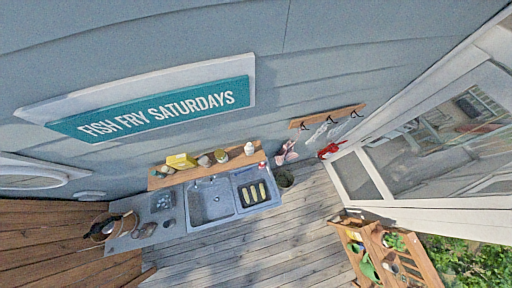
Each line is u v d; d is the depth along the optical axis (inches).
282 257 73.73
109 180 39.51
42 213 35.88
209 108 21.65
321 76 24.07
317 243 76.30
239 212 52.33
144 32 12.10
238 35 14.69
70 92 14.38
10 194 29.83
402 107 41.04
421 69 30.21
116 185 44.76
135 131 21.48
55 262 35.44
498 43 21.35
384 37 19.31
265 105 27.75
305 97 28.85
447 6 16.58
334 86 28.06
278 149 58.84
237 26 13.89
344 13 15.14
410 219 46.44
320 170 94.74
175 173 36.47
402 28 18.51
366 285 60.80
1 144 16.93
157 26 12.01
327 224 80.39
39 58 10.89
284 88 24.91
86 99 14.84
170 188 57.61
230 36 14.57
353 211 76.64
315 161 97.62
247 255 74.33
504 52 21.03
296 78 23.02
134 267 60.91
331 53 20.24
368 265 59.46
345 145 70.45
